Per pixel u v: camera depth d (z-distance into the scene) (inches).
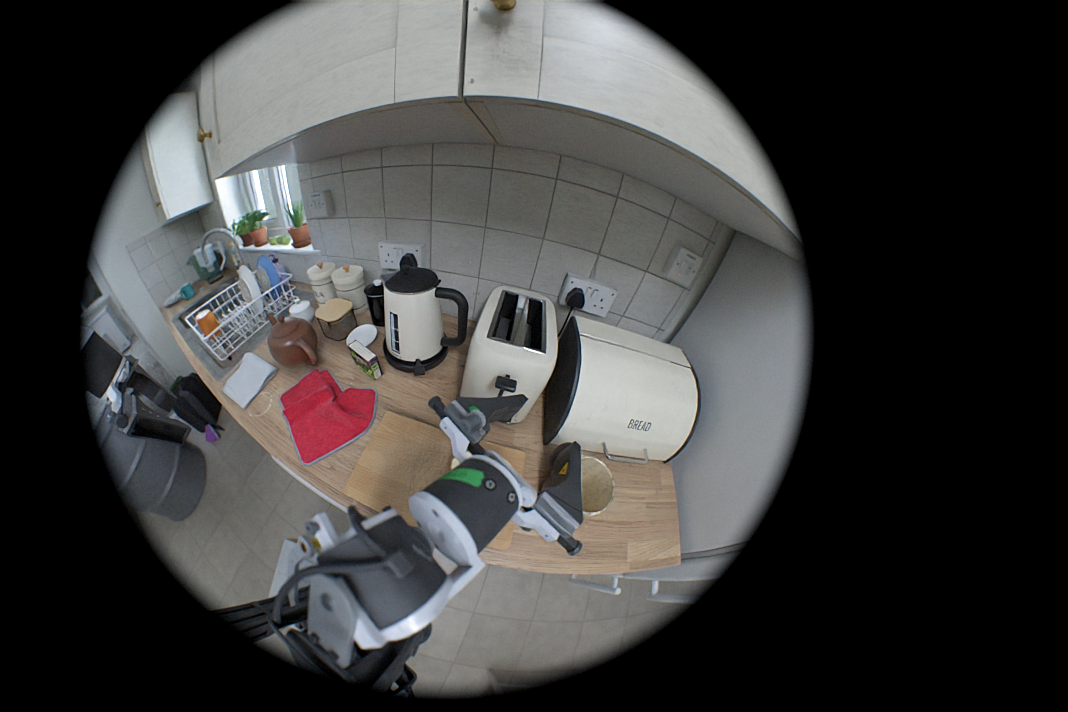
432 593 2.13
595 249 17.16
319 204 21.93
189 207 22.84
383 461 13.40
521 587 23.15
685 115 2.43
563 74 3.52
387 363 21.38
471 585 24.24
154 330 28.07
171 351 34.07
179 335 21.60
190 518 19.57
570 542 3.85
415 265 23.37
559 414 14.16
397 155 17.28
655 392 12.01
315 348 20.10
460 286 25.26
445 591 2.27
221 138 7.73
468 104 5.85
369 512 11.03
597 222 15.56
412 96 5.42
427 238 22.61
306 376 18.81
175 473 20.20
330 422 15.76
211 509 24.12
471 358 14.17
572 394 13.24
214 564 14.71
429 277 17.37
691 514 7.46
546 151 13.16
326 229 25.75
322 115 6.39
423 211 20.68
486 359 13.19
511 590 22.88
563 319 23.21
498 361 12.92
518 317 15.70
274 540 25.03
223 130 7.24
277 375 18.85
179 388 30.83
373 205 21.72
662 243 13.72
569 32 2.32
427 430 15.54
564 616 16.53
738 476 5.06
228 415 44.81
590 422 13.10
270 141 7.58
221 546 18.80
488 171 16.22
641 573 8.06
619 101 3.40
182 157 15.93
